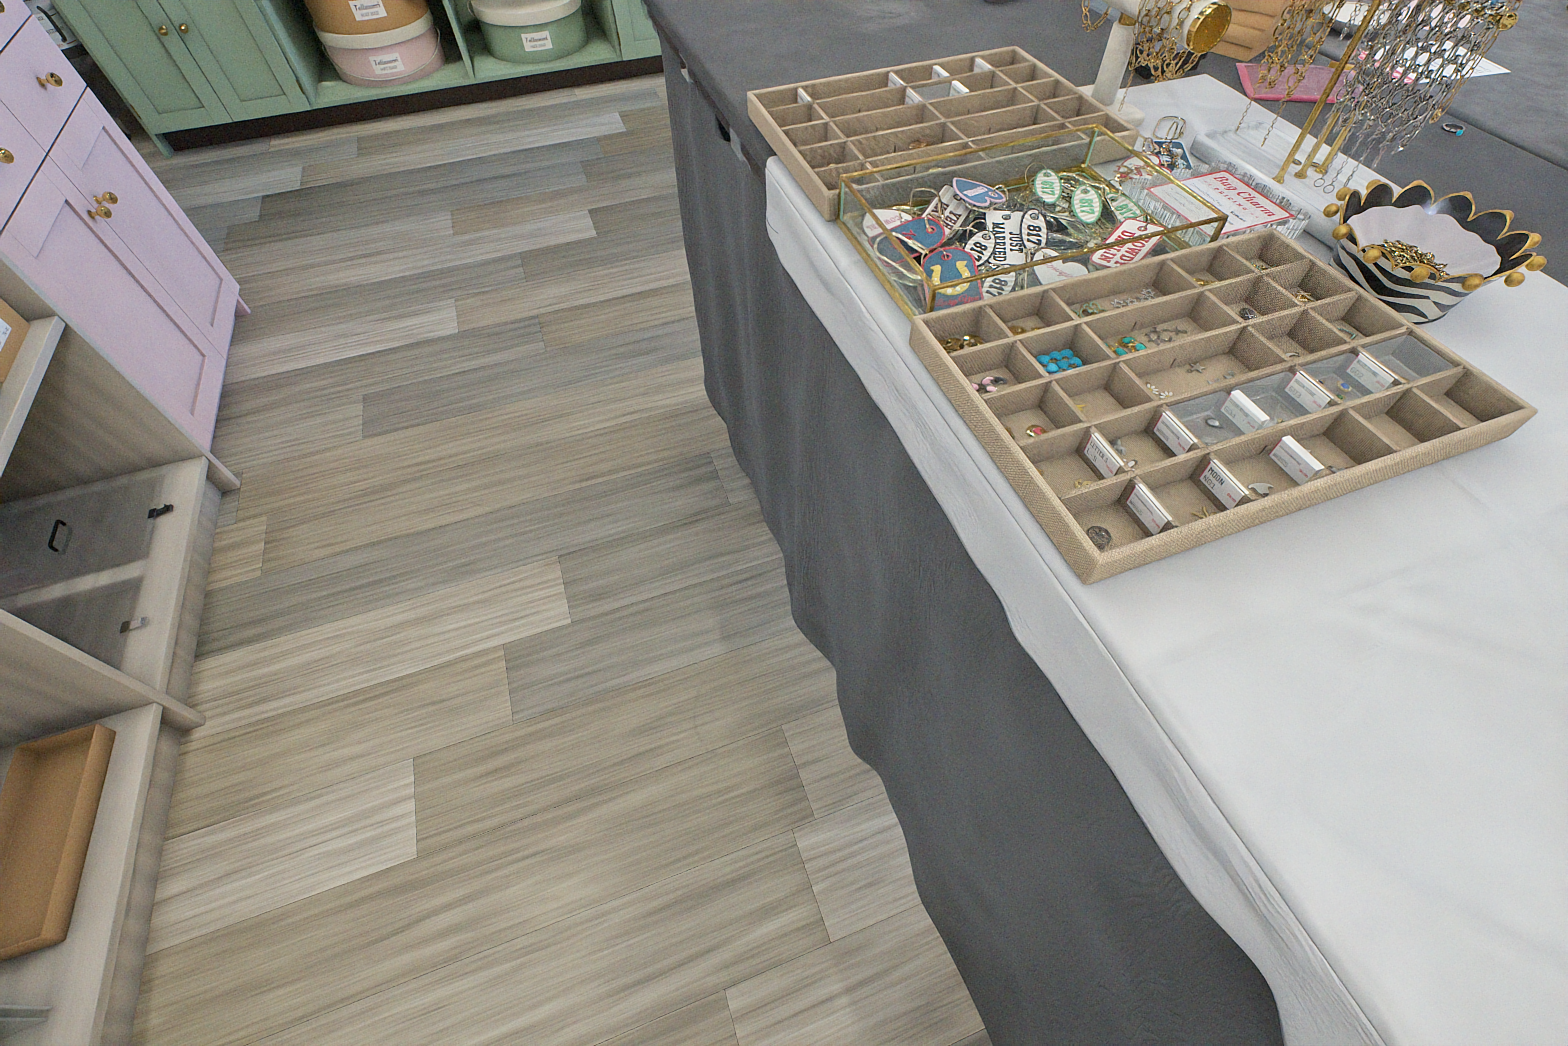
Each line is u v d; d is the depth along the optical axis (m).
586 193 2.459
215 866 1.161
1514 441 0.484
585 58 2.910
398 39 2.683
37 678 1.077
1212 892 0.376
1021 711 0.550
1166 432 0.468
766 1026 1.020
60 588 1.355
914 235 0.619
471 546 1.547
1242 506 0.416
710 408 1.798
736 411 1.474
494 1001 1.043
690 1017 1.028
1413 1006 0.294
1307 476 0.442
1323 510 0.451
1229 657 0.390
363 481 1.667
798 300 0.883
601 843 1.174
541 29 2.808
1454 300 0.539
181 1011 1.042
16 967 0.976
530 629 1.420
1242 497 0.426
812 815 1.195
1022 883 0.705
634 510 1.601
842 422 0.820
